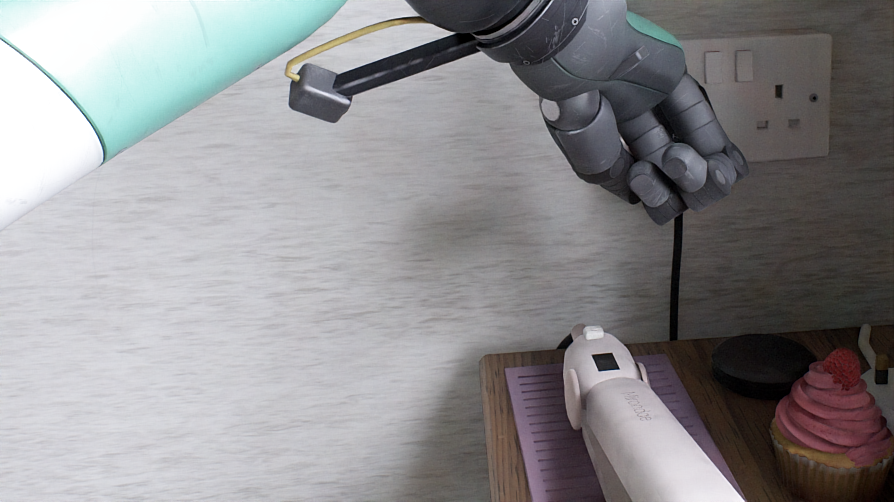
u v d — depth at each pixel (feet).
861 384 1.862
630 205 2.510
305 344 2.502
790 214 2.557
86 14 1.022
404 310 2.509
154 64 1.074
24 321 2.420
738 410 2.160
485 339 2.547
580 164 1.862
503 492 1.907
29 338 2.430
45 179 1.015
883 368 2.062
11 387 2.452
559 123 1.756
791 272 2.591
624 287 2.554
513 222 2.489
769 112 2.371
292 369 2.513
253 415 2.528
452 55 1.610
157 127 1.142
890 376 2.099
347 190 2.431
